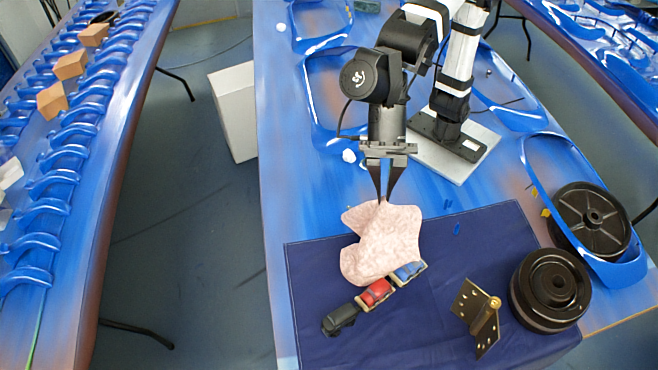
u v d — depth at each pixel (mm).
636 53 1252
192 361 1313
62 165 939
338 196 820
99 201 842
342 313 600
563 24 1355
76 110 1044
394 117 546
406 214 633
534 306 559
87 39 1418
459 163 851
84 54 1291
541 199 786
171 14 1623
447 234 742
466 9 654
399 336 615
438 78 770
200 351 1340
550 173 834
